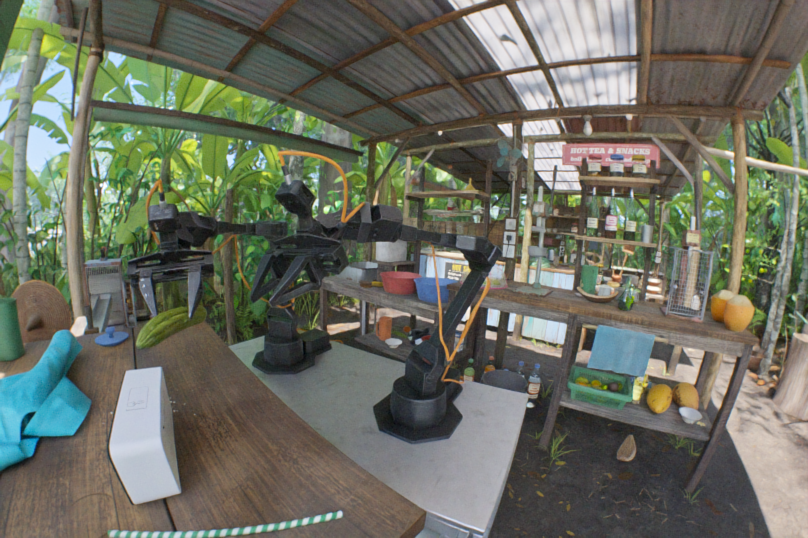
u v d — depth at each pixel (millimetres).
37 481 109
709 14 625
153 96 2176
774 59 595
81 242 1157
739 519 592
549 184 4942
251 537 164
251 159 3985
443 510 385
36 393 172
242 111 4572
